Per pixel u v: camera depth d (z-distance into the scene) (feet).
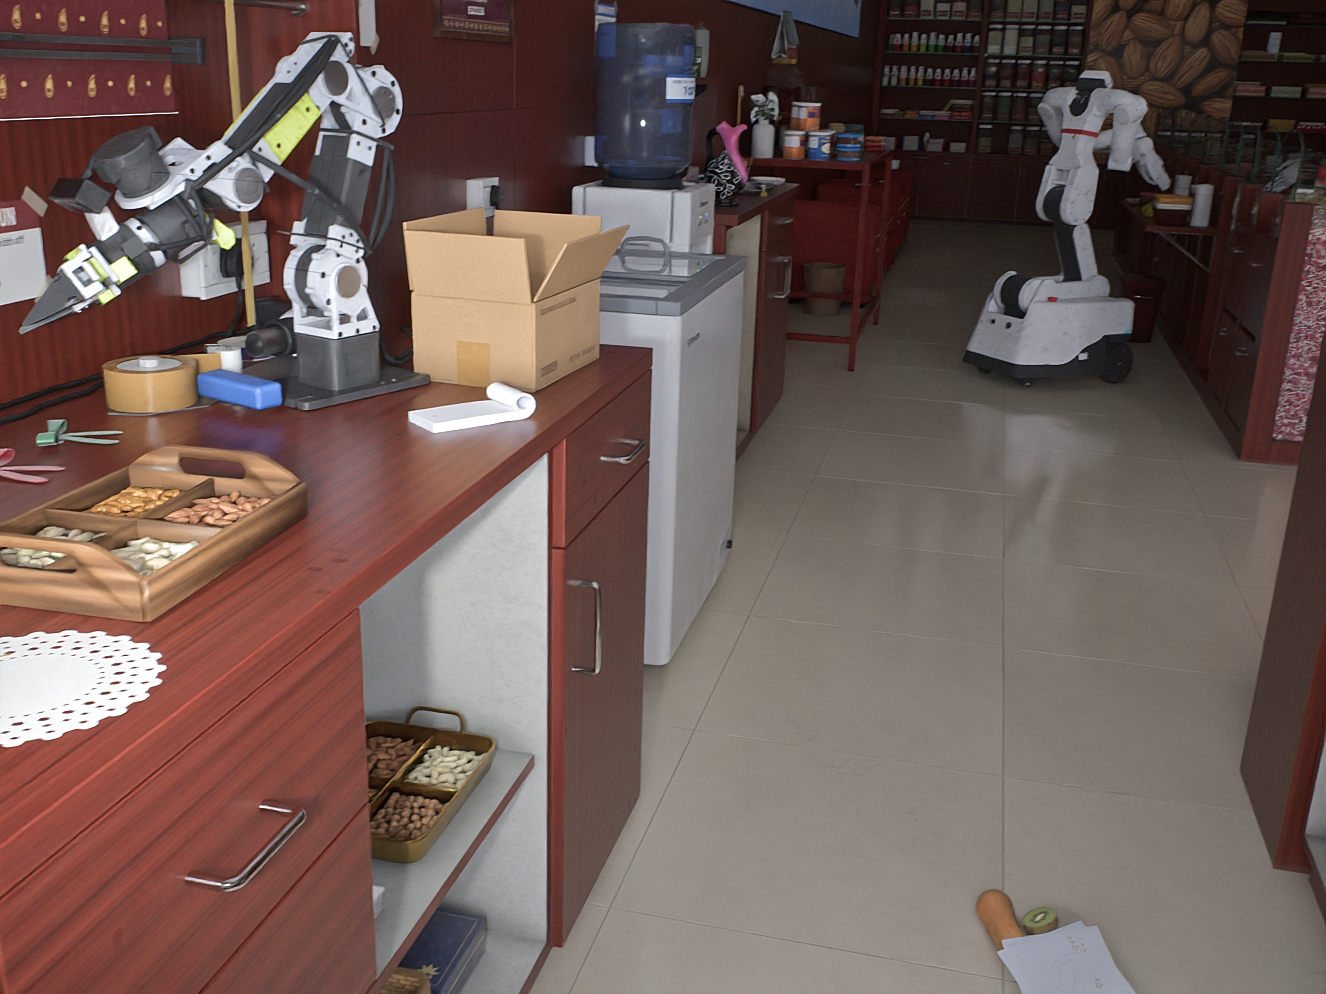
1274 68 37.539
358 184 5.306
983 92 38.851
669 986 6.302
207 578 3.483
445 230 5.950
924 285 27.746
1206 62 36.828
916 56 39.842
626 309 8.631
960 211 39.790
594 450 5.776
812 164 18.710
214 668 3.017
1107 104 17.914
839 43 30.355
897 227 31.026
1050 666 9.868
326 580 3.546
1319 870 6.834
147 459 4.073
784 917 6.842
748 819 7.729
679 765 8.307
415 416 5.096
